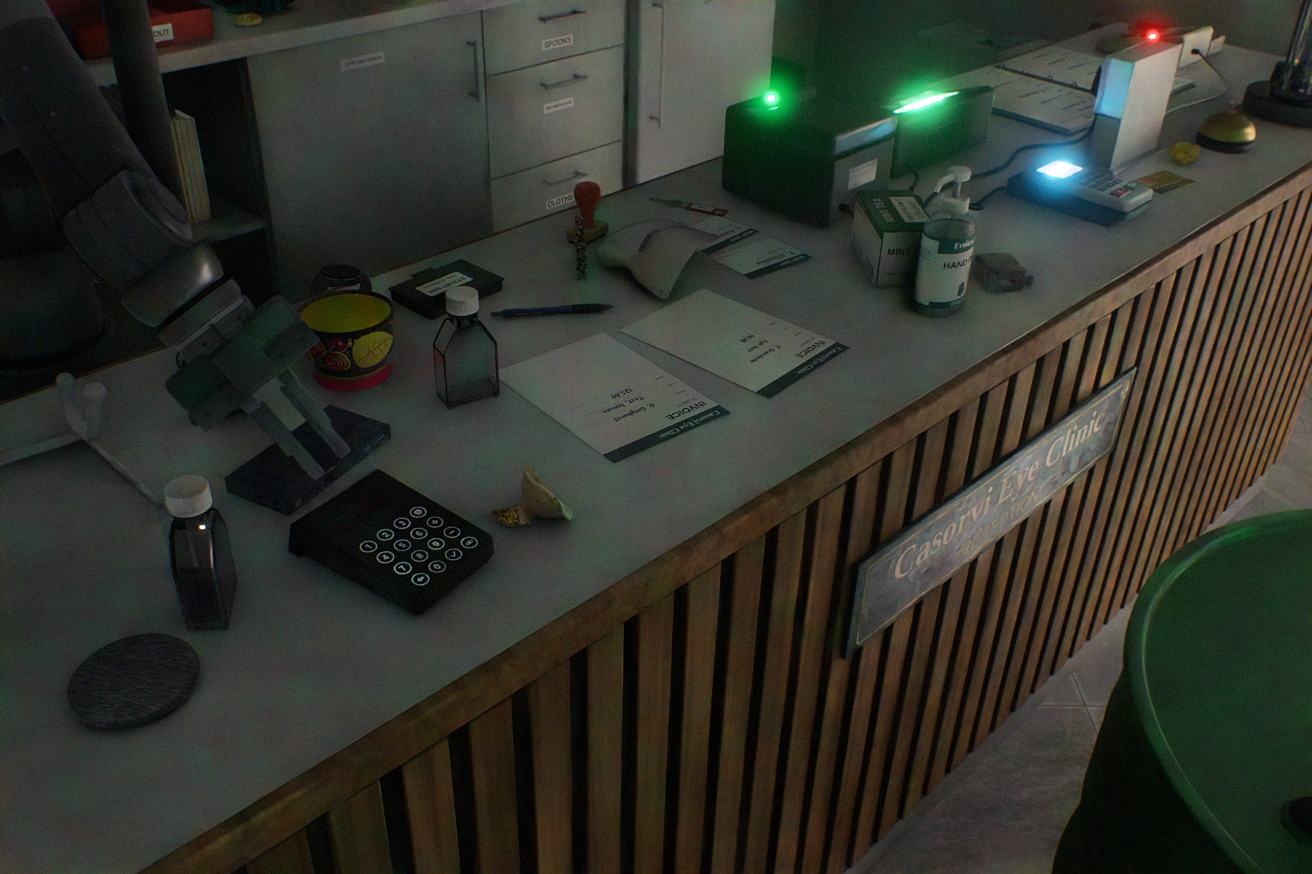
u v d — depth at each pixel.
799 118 1.556
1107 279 1.476
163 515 0.954
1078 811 1.100
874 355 1.303
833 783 1.547
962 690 1.727
